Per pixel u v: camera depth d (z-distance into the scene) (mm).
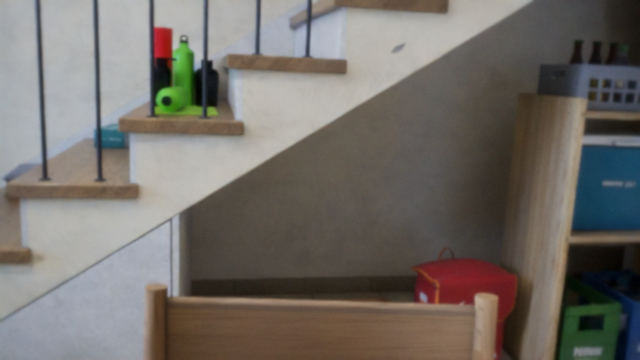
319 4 1807
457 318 625
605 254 3066
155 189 1622
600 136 1955
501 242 2942
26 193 1546
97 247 1624
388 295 2822
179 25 2465
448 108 2753
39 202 1573
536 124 2105
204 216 2643
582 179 1972
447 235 2880
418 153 2770
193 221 2639
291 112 1649
